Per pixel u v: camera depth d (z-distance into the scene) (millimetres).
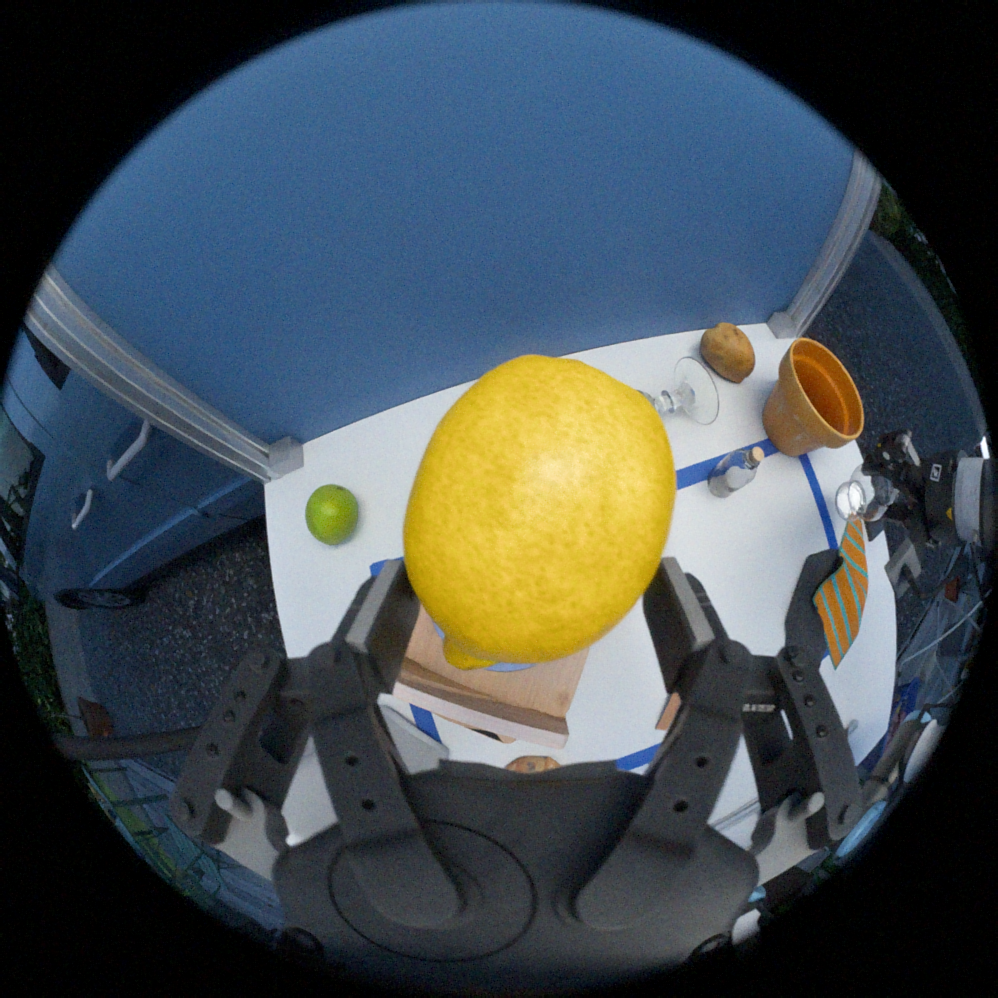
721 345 377
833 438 267
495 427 76
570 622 77
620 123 142
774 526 366
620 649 359
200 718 1046
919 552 114
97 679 1161
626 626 365
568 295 352
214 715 50
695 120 119
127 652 1183
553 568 72
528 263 298
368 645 78
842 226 168
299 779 187
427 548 83
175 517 639
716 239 274
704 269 325
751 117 82
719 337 376
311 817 158
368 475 448
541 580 72
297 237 195
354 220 203
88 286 79
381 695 374
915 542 117
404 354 380
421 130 140
